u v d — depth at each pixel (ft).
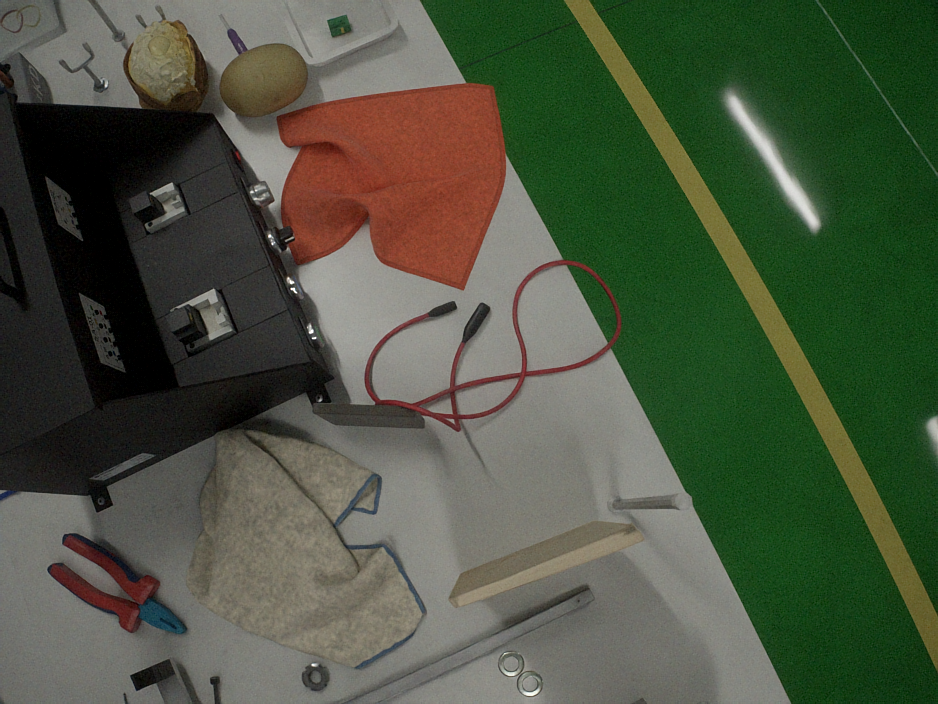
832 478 5.633
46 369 1.647
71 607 2.256
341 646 2.196
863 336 5.890
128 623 2.186
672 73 6.472
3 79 2.445
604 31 6.582
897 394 5.773
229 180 2.321
